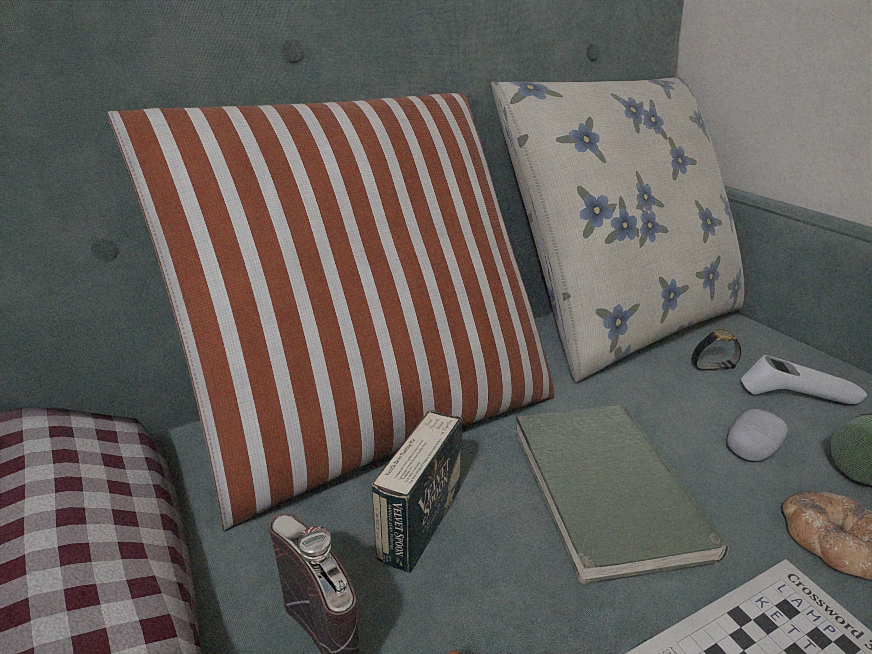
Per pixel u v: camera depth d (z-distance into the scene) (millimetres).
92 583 356
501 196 797
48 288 534
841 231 780
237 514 481
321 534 356
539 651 402
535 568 465
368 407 507
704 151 793
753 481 561
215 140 490
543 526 504
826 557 464
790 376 664
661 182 736
